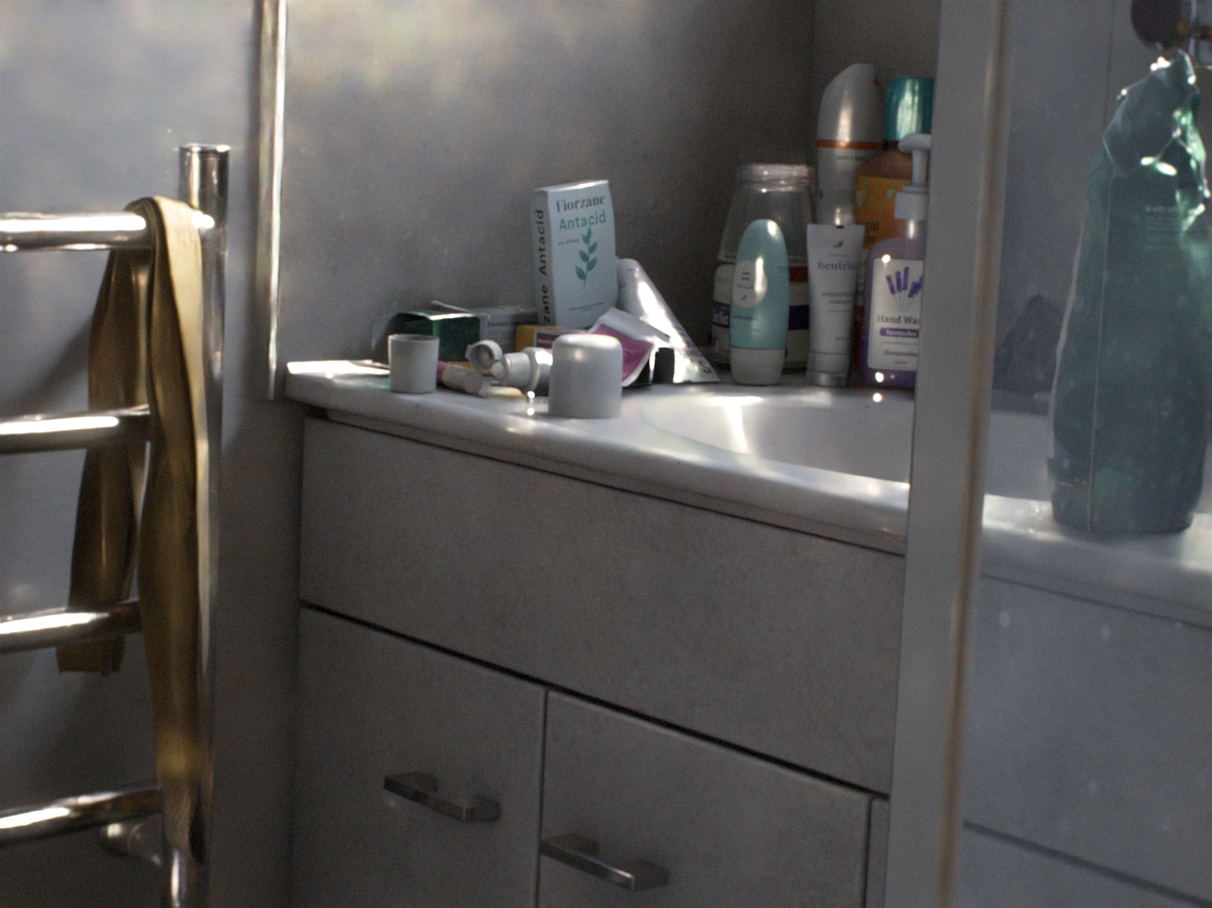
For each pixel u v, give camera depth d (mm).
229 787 1913
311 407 1913
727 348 2009
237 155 1846
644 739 1624
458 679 1767
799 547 1511
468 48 1944
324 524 1879
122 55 1780
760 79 2128
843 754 1493
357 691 1859
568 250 1933
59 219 1631
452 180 1952
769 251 1914
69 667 1756
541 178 2003
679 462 1568
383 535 1825
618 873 1605
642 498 1614
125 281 1706
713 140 2105
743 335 1924
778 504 1501
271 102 1850
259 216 1863
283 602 1921
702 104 2093
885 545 1459
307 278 1884
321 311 1895
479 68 1953
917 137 1925
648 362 1887
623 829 1644
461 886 1777
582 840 1664
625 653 1634
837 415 1877
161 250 1679
